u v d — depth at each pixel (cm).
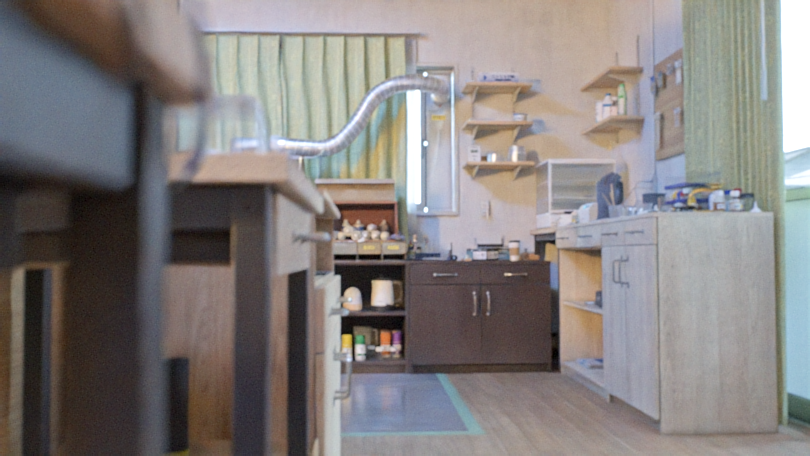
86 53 23.0
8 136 17.9
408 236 460.4
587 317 397.4
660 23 389.9
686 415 263.4
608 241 313.4
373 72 457.6
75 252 27.3
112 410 27.2
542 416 293.0
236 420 64.7
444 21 466.4
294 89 455.4
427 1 466.3
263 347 65.0
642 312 275.1
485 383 368.7
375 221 443.6
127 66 25.2
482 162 440.3
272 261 70.0
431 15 466.1
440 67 467.5
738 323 265.6
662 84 382.4
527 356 399.5
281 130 447.6
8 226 26.6
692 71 336.9
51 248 68.8
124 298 27.4
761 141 277.9
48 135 20.2
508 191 464.9
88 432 27.1
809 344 281.9
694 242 265.8
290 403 110.3
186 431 120.8
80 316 27.2
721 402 264.2
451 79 474.5
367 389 353.5
